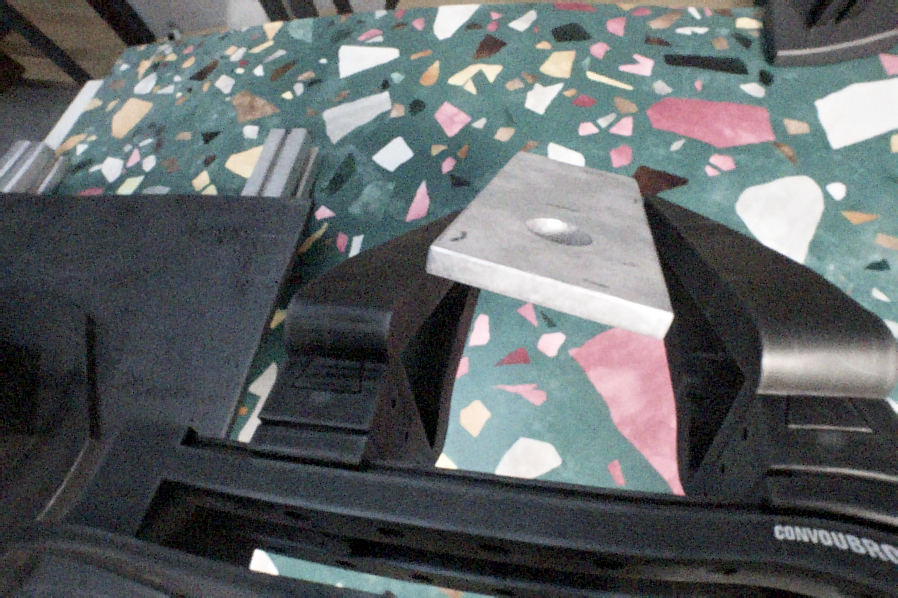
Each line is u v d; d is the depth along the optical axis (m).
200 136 0.403
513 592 0.084
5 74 2.126
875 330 0.062
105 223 0.330
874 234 0.253
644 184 0.297
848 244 0.254
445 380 0.113
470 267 0.079
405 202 0.328
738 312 0.073
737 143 0.296
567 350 0.262
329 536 0.077
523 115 0.340
